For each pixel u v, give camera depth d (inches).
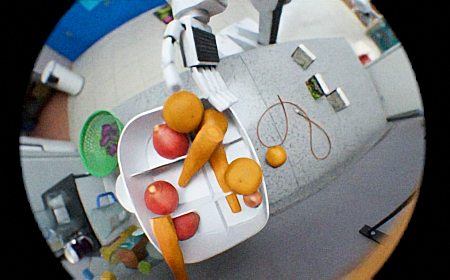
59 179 20.56
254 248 11.25
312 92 18.47
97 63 54.33
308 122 18.62
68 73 41.36
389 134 15.63
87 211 13.42
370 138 18.42
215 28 54.98
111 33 56.09
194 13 6.38
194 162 8.69
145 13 56.85
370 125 18.62
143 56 53.97
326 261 6.05
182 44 7.09
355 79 19.35
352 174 14.23
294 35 54.94
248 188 8.61
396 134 13.73
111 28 53.68
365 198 9.02
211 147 7.82
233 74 19.17
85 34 44.90
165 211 8.80
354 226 7.24
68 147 45.45
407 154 8.39
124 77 53.19
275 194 17.85
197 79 7.88
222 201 11.86
